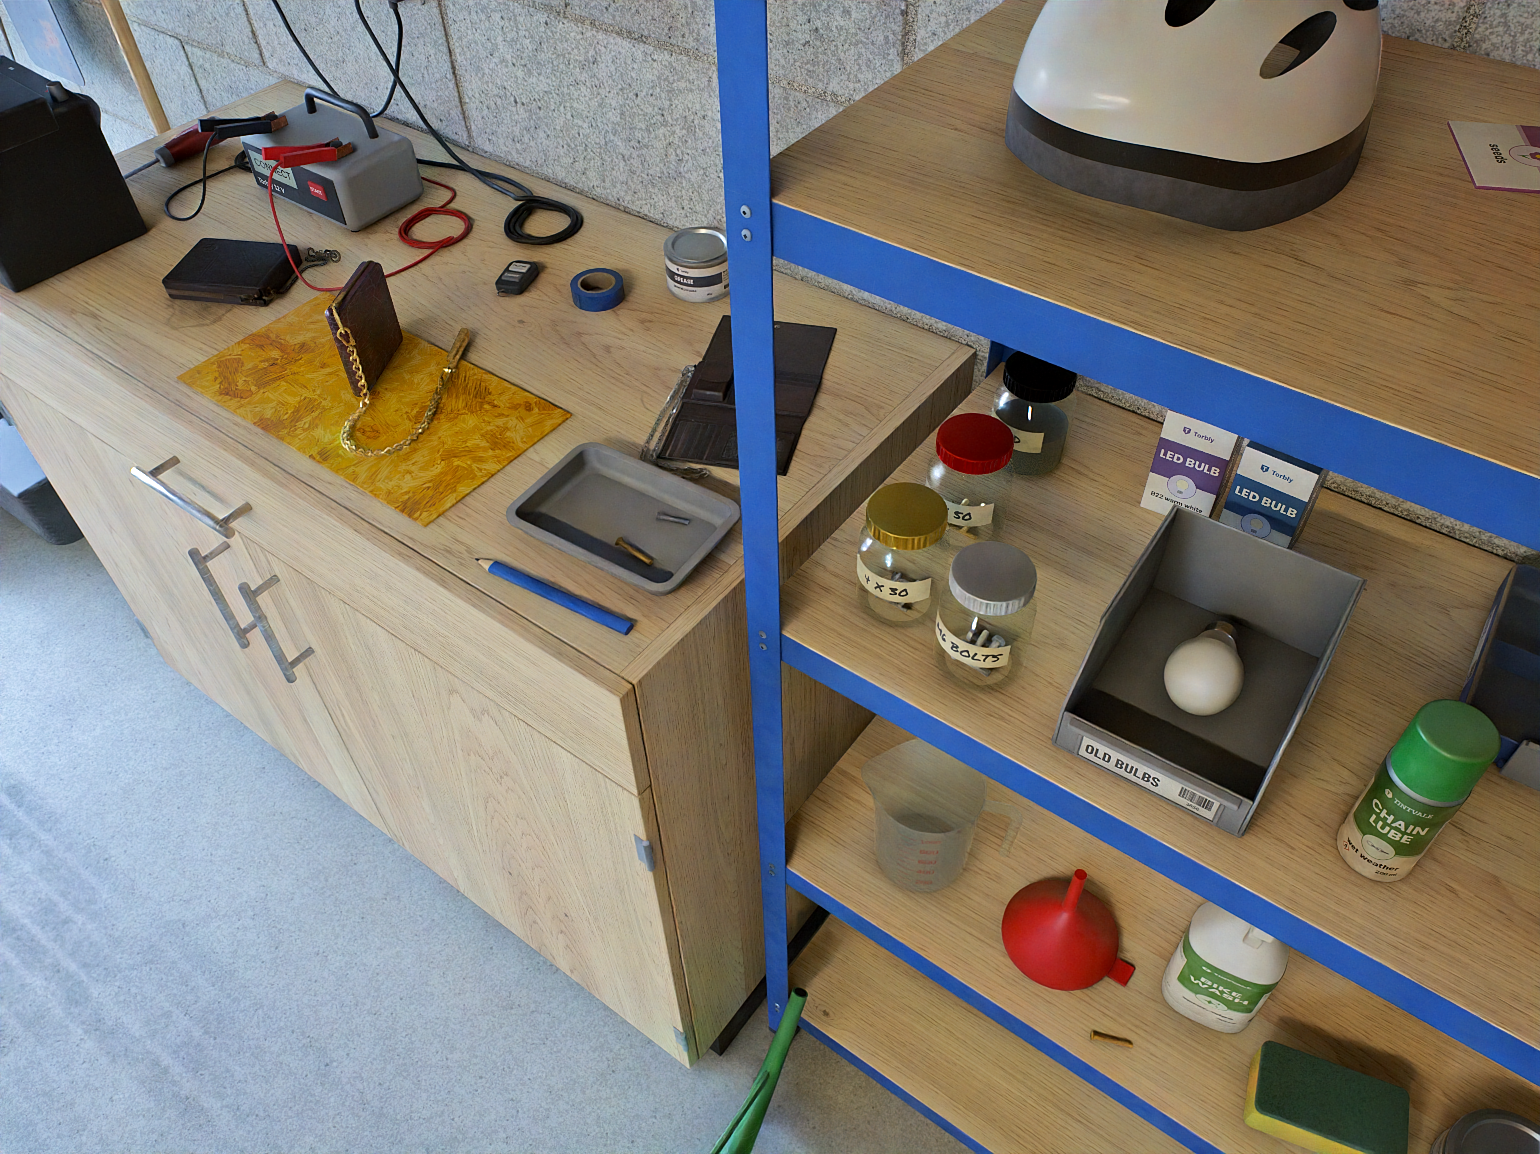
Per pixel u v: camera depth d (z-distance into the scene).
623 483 1.111
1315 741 0.902
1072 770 0.887
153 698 2.083
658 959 1.321
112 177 1.382
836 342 1.267
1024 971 1.185
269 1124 1.581
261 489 1.162
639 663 0.966
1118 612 0.896
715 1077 1.615
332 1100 1.602
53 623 2.210
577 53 1.349
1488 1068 1.119
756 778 1.182
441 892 1.814
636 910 1.259
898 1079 1.492
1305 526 1.062
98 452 1.451
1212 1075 1.120
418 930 1.771
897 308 1.290
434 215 1.466
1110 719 0.914
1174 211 0.643
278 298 1.344
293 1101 1.602
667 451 1.144
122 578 1.820
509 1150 1.554
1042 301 0.620
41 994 1.712
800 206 0.687
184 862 1.857
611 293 1.306
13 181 1.301
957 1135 1.466
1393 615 0.988
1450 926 0.796
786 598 1.013
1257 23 0.596
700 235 1.332
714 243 1.319
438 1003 1.693
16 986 1.721
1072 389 1.055
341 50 1.620
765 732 1.109
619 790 1.069
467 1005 1.690
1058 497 1.094
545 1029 1.664
